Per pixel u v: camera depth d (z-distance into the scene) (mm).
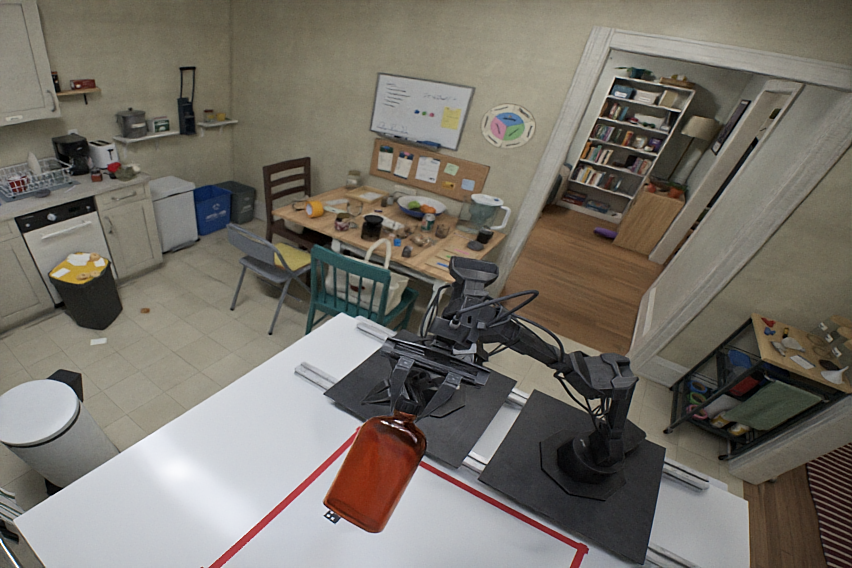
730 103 3449
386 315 2053
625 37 1551
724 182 3209
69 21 2043
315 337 1265
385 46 2271
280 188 3480
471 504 803
